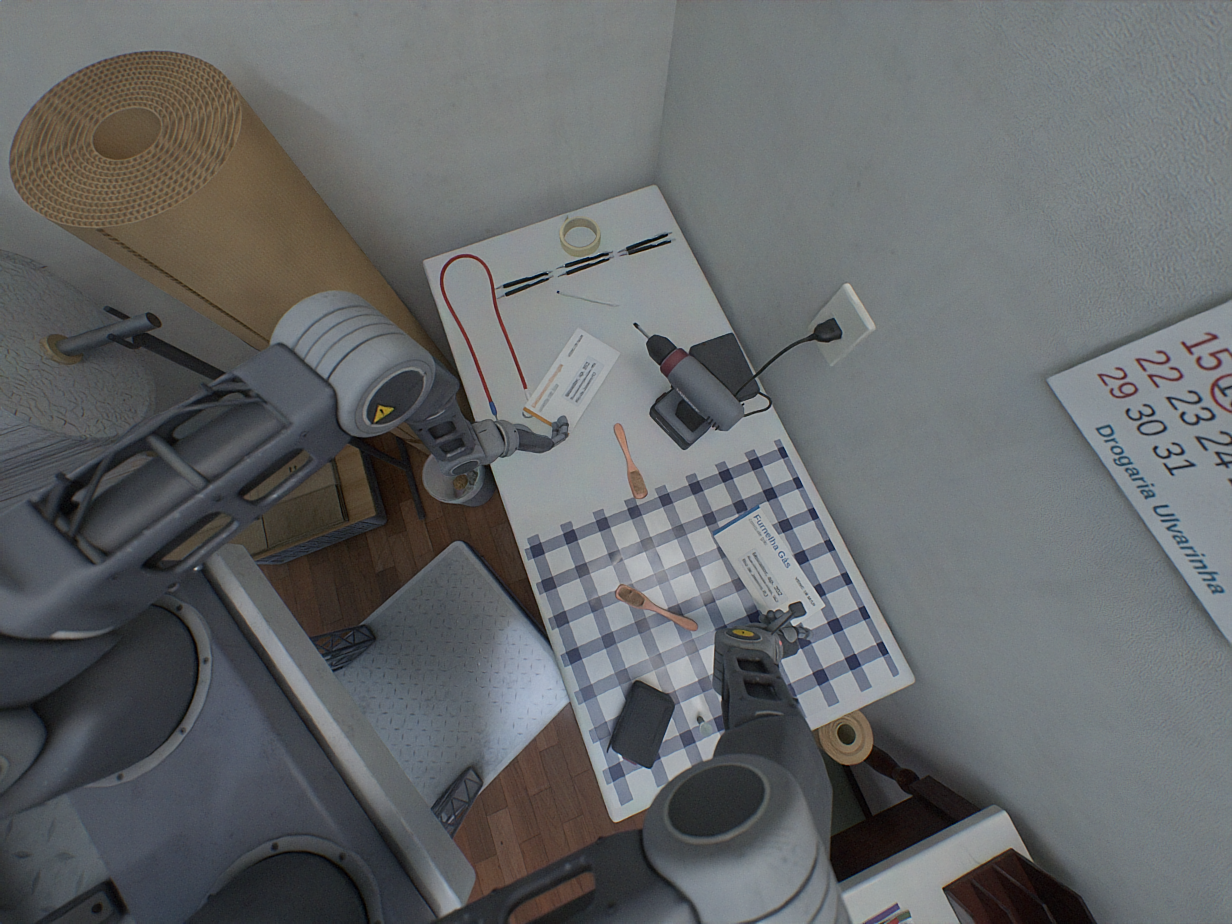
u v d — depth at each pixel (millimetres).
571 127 920
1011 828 688
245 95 673
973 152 424
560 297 995
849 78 518
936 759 875
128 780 383
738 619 821
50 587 262
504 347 964
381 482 1639
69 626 273
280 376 338
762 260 816
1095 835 579
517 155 931
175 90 544
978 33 386
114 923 388
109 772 357
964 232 459
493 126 857
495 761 1251
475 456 683
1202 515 355
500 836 1359
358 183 860
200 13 579
